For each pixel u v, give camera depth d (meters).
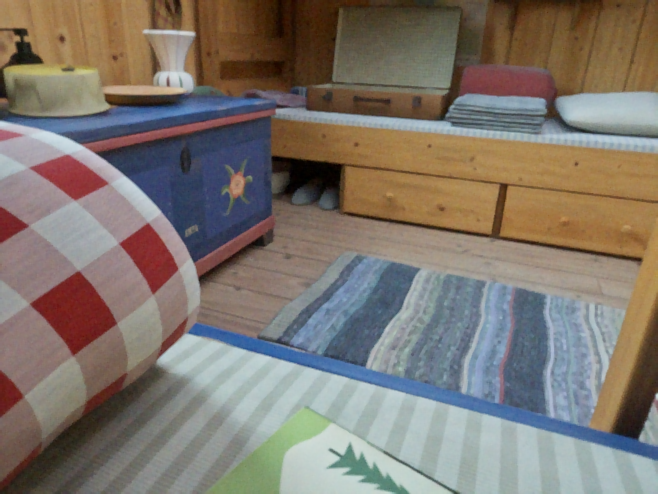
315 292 1.329
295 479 0.270
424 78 2.266
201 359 0.392
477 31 2.300
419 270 1.492
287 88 2.685
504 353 1.093
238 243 1.468
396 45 2.283
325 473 0.274
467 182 1.762
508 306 1.304
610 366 0.401
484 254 1.662
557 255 1.679
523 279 1.483
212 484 0.275
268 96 2.103
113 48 1.607
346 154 1.897
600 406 0.409
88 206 0.279
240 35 2.156
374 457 0.287
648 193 1.556
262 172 1.550
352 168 1.911
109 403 0.335
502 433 0.325
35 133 0.311
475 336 1.156
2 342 0.223
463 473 0.286
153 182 1.073
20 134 0.305
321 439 0.299
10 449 0.219
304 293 1.321
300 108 2.132
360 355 1.058
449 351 1.092
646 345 0.337
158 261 0.296
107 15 1.561
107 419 0.320
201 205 1.263
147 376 0.363
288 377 0.376
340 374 0.407
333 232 1.812
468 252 1.674
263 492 0.261
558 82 2.254
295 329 1.149
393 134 1.799
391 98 1.932
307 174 2.666
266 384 0.363
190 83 1.460
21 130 0.313
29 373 0.226
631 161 1.542
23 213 0.255
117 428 0.313
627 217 1.606
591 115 1.644
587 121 1.642
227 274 1.438
